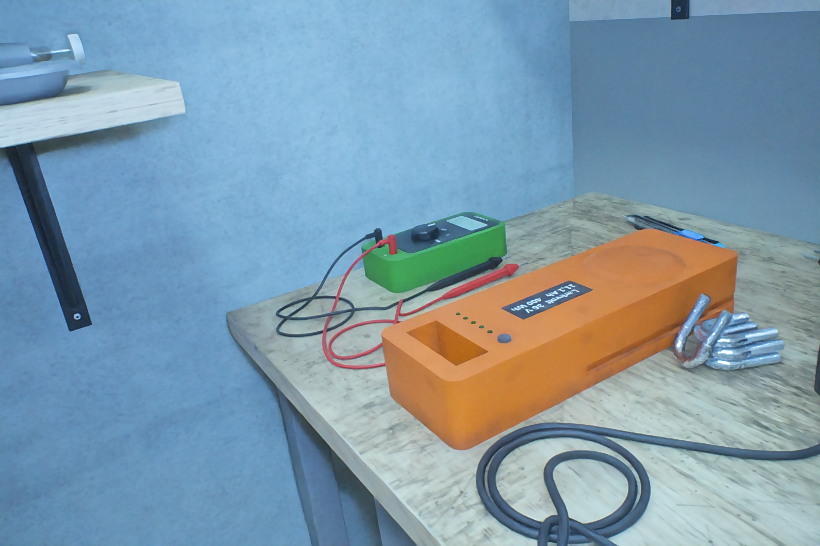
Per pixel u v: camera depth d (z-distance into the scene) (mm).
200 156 761
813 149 741
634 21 892
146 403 806
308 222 854
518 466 474
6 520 757
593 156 1026
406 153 902
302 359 655
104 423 786
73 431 769
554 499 401
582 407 530
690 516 414
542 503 438
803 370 541
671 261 611
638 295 565
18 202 679
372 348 650
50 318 724
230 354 846
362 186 881
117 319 762
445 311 580
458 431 492
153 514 850
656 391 538
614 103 961
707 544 392
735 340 543
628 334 561
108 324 758
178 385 821
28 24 644
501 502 436
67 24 660
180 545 882
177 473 852
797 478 433
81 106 418
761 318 625
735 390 527
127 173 726
